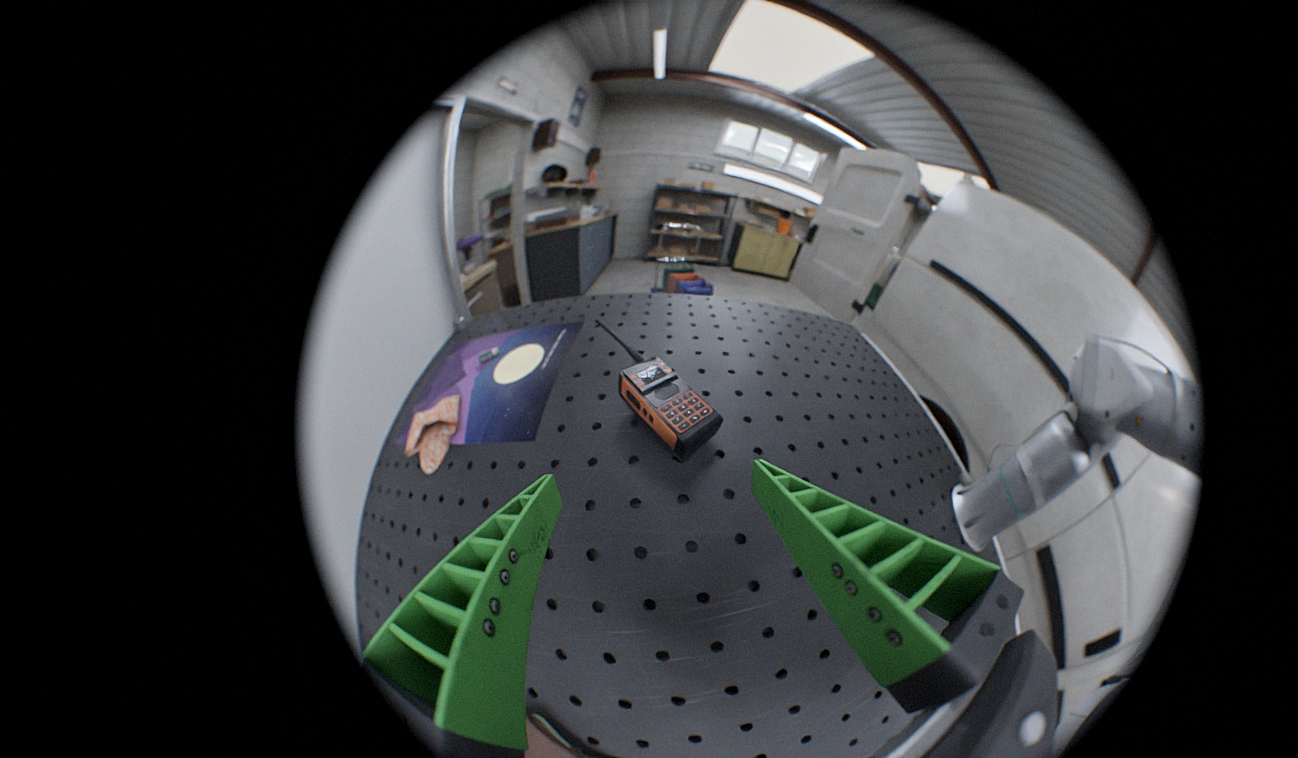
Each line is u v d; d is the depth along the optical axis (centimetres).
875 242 101.5
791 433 33.4
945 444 46.3
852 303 130.8
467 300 35.9
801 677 14.0
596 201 205.8
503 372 24.5
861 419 40.5
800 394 39.6
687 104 101.7
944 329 78.7
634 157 165.3
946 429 94.0
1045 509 36.0
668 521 21.5
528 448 20.3
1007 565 47.8
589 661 10.3
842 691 12.8
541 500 6.3
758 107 120.1
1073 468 10.8
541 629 10.2
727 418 31.9
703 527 22.2
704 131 157.0
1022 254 30.9
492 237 126.6
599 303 43.1
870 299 485.6
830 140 184.2
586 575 15.5
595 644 11.7
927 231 69.6
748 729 9.4
